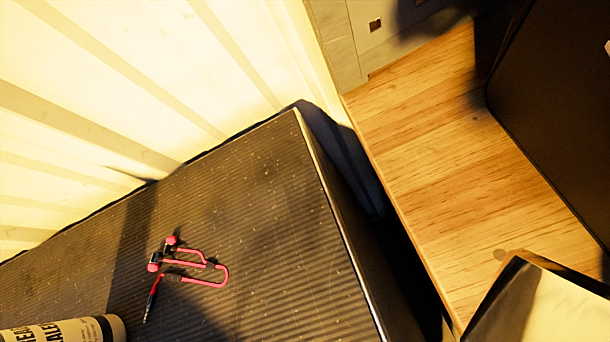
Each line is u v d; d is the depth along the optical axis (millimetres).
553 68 133
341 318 193
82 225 355
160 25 195
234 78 250
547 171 170
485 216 181
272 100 296
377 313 189
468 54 230
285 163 263
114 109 247
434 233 189
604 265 150
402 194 208
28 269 367
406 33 210
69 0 166
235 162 289
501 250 171
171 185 316
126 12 181
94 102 234
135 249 300
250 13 208
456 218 187
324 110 334
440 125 216
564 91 132
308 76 273
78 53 189
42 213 344
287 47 245
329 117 346
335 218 225
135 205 328
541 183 176
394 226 1031
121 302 279
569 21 115
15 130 213
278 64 260
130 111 254
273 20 218
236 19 209
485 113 206
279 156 269
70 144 242
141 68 220
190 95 260
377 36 204
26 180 292
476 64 224
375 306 194
